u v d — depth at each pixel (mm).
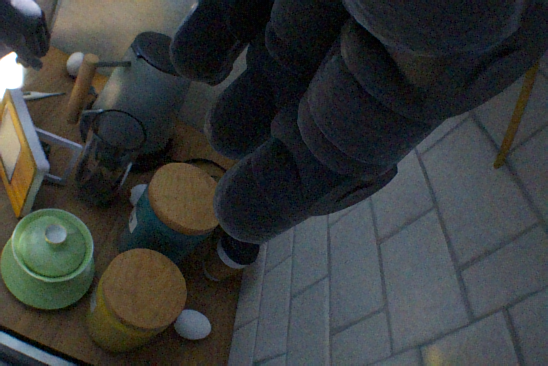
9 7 378
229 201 54
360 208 413
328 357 328
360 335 307
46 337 363
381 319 296
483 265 235
